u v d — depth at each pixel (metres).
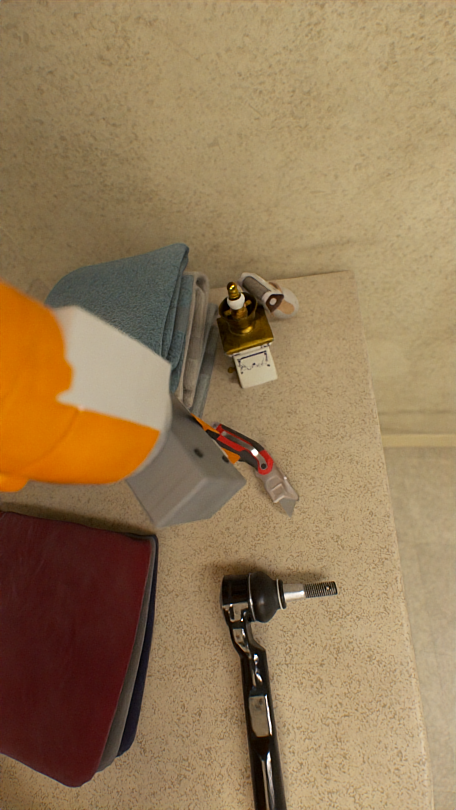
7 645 0.349
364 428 0.423
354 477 0.395
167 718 0.324
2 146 0.484
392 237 0.547
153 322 0.378
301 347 0.514
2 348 0.092
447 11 0.327
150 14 0.354
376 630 0.317
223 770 0.295
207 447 0.213
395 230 0.536
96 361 0.125
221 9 0.346
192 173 0.491
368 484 0.387
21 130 0.463
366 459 0.402
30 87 0.420
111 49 0.381
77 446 0.125
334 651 0.317
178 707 0.326
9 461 0.109
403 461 1.245
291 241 0.573
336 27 0.349
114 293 0.435
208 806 0.285
